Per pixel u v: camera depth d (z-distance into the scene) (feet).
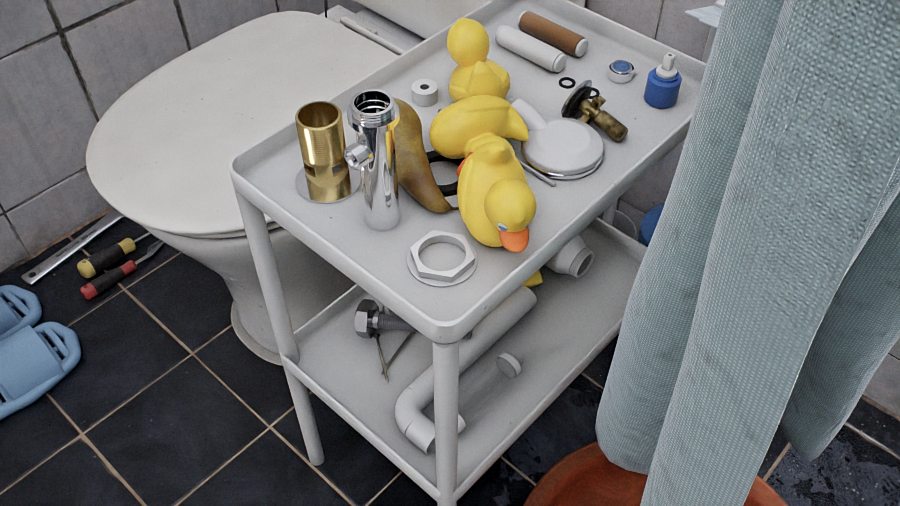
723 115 1.625
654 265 2.019
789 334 1.272
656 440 2.478
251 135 3.354
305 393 3.437
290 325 3.094
